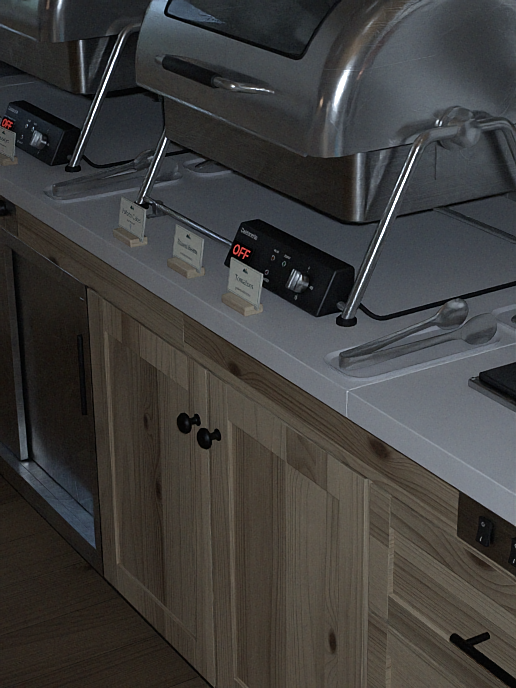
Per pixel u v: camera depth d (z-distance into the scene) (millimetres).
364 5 2076
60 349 3007
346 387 1966
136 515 2752
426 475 1908
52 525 3120
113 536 2848
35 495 3169
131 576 2823
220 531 2450
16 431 3262
